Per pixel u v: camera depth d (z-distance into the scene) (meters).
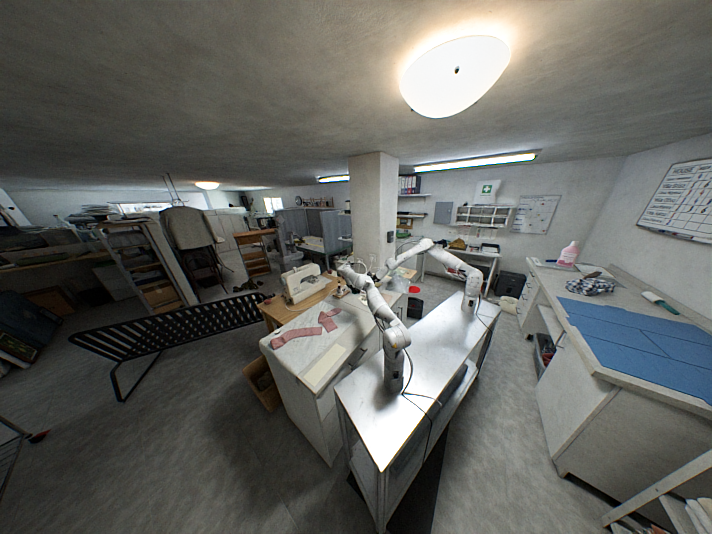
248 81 0.560
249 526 0.903
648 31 0.419
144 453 1.175
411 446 1.000
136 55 0.451
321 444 1.012
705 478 0.685
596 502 0.948
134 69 0.498
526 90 0.647
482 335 1.047
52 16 0.353
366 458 1.026
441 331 1.083
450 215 3.033
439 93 0.496
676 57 0.503
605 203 2.062
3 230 2.625
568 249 1.698
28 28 0.375
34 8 0.338
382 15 0.366
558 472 1.044
